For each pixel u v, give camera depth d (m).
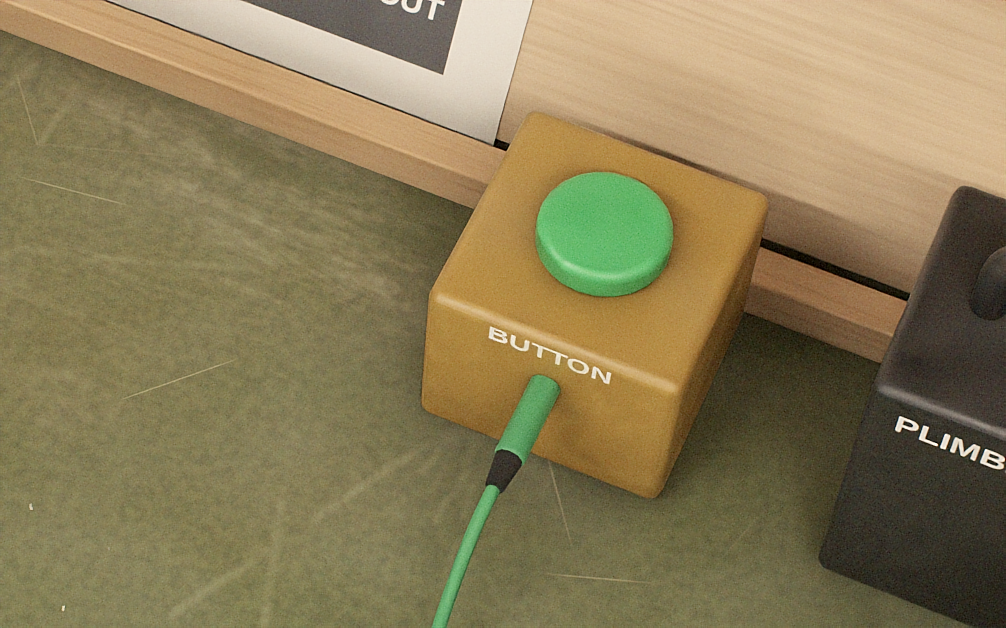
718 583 0.796
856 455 0.747
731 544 0.803
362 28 0.872
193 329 0.833
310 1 0.874
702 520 0.807
